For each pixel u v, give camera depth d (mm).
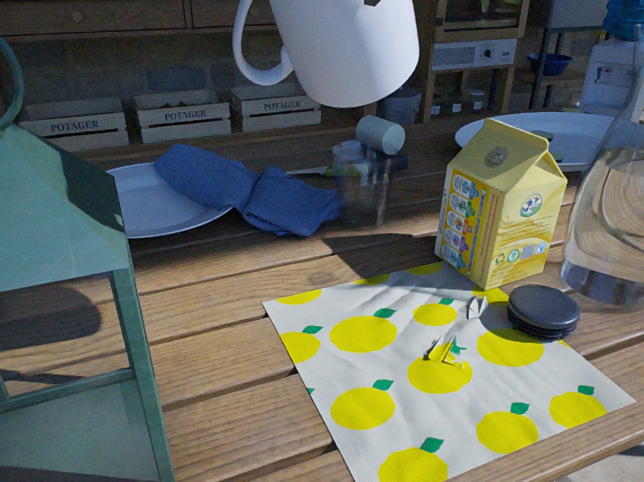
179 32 2067
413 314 476
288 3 273
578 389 398
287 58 323
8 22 1835
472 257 512
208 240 594
